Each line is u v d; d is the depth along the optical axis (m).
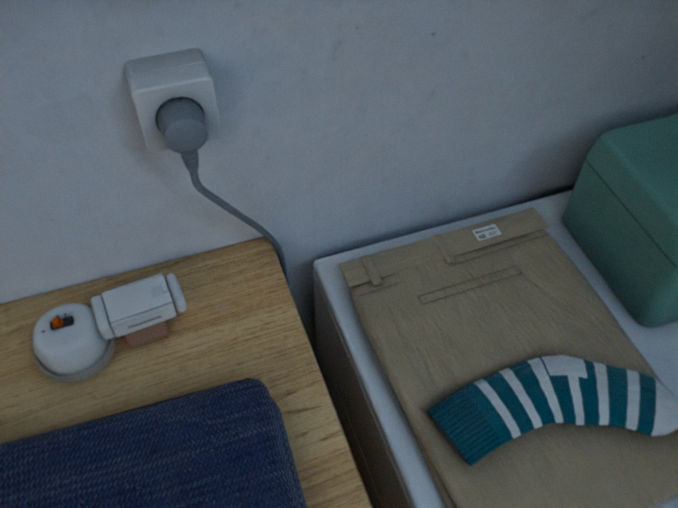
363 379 0.672
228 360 0.650
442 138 0.739
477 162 0.791
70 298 0.697
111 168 0.615
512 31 0.658
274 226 0.752
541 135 0.794
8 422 0.609
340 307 0.727
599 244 0.740
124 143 0.600
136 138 0.600
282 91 0.616
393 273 0.719
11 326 0.675
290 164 0.689
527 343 0.664
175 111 0.521
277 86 0.610
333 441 0.596
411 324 0.679
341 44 0.600
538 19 0.658
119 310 0.624
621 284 0.719
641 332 0.707
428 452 0.597
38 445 0.539
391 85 0.656
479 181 0.820
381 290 0.707
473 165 0.793
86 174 0.611
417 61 0.644
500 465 0.583
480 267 0.727
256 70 0.589
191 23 0.536
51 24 0.500
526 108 0.749
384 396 0.658
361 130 0.687
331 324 0.758
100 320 0.617
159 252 0.720
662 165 0.669
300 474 0.577
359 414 0.736
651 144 0.690
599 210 0.725
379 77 0.643
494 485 0.574
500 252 0.741
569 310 0.694
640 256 0.677
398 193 0.784
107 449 0.539
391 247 0.782
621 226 0.695
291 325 0.676
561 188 0.893
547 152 0.823
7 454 0.534
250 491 0.516
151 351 0.656
